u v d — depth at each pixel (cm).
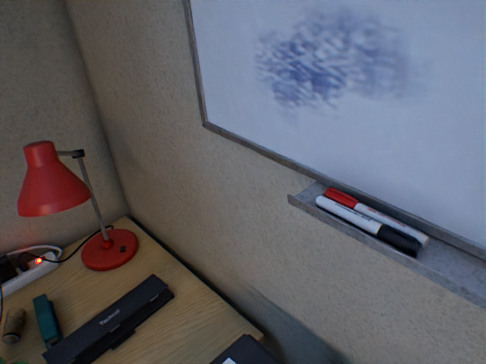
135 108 90.1
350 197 47.4
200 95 65.4
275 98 53.1
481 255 40.4
